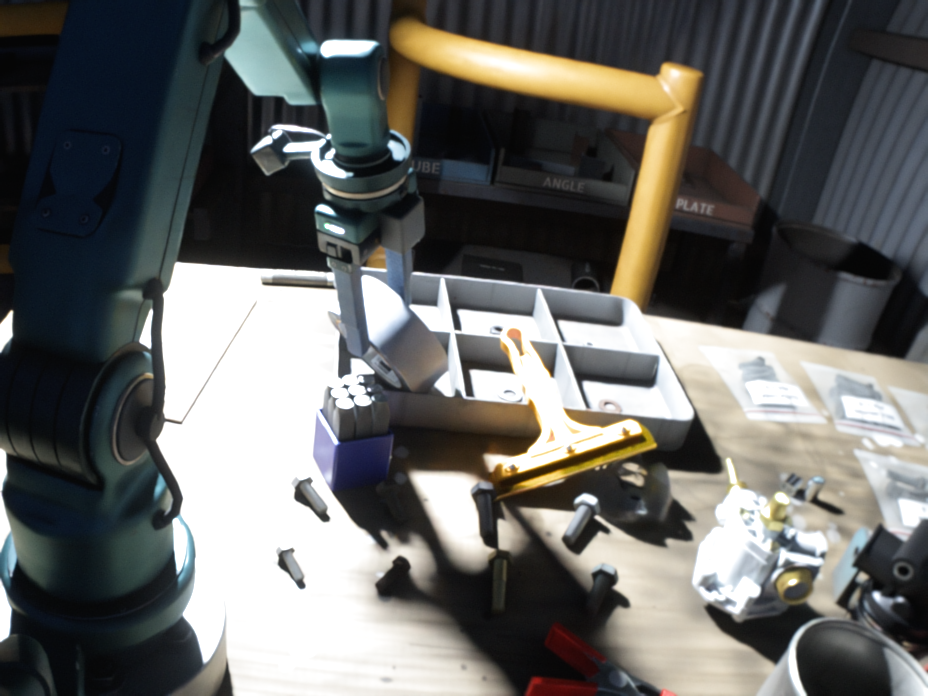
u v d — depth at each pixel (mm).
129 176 334
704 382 802
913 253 1913
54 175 345
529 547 606
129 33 327
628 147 2422
